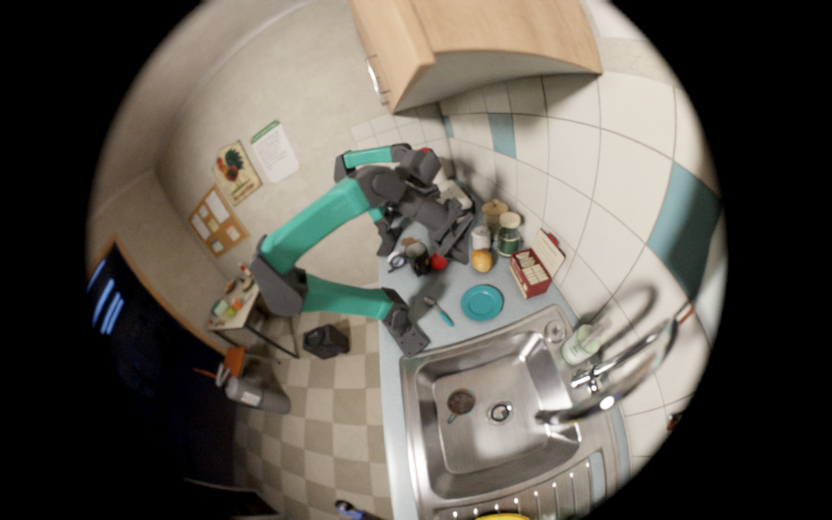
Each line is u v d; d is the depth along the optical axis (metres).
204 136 0.686
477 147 0.718
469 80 0.293
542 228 0.467
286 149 0.983
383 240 0.839
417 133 1.043
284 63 0.586
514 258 0.499
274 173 1.067
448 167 1.209
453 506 0.105
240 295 1.318
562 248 0.390
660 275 0.091
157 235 0.684
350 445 0.782
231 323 1.035
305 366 1.387
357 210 0.272
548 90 0.213
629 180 0.132
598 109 0.129
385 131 1.019
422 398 0.384
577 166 0.250
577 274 0.341
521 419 0.316
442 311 0.528
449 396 0.391
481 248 0.643
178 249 0.973
